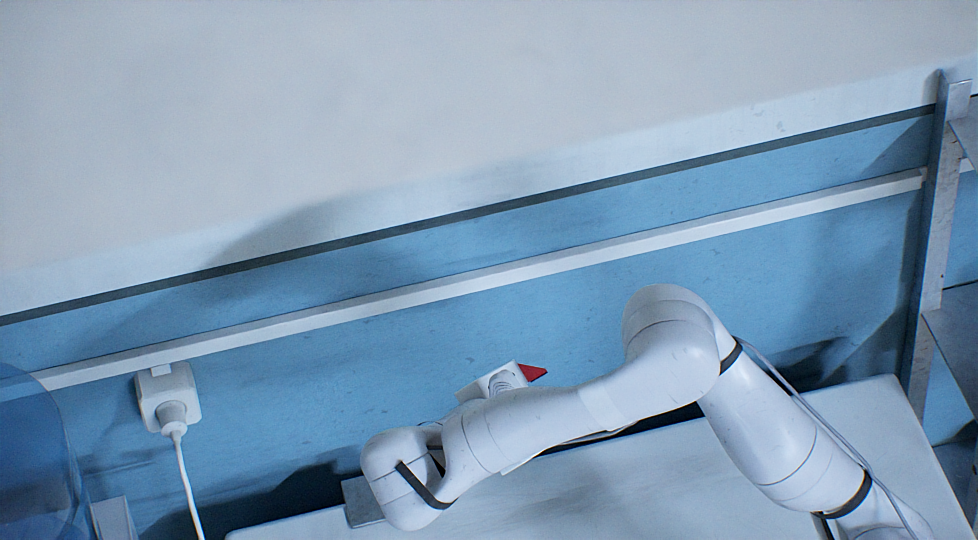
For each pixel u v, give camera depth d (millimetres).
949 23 412
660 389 2108
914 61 417
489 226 2659
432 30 382
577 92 401
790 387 2235
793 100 2629
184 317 2644
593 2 386
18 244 394
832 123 2675
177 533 2948
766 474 2217
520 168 2599
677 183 2686
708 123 2622
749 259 2825
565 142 410
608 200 2677
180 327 2655
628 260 2768
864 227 2835
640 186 2673
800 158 2708
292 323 2675
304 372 2772
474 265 2704
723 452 2833
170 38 369
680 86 407
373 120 394
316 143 394
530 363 2869
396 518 2216
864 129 2698
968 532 2728
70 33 363
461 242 2667
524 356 2856
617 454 2843
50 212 391
